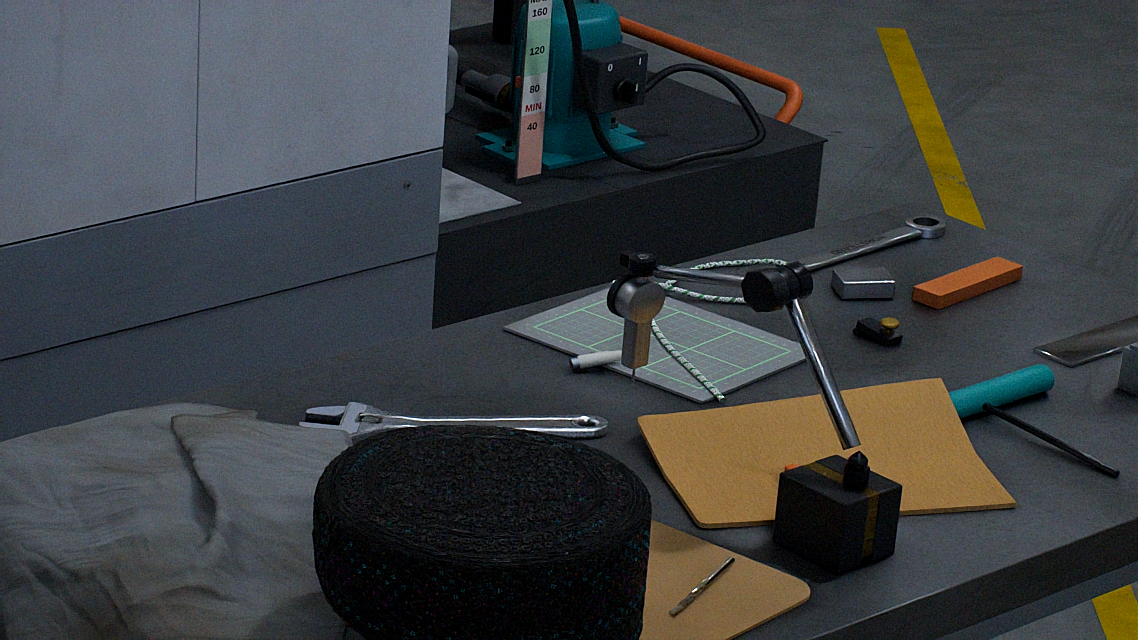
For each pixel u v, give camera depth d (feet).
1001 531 6.926
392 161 12.046
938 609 6.671
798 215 14.089
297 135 11.699
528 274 13.137
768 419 7.271
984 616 6.788
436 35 11.959
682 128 14.060
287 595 6.465
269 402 7.337
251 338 11.928
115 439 7.017
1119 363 7.820
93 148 11.125
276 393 7.385
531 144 13.245
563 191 13.250
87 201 11.191
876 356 7.778
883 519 6.722
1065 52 18.725
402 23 11.830
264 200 11.709
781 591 6.589
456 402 7.393
